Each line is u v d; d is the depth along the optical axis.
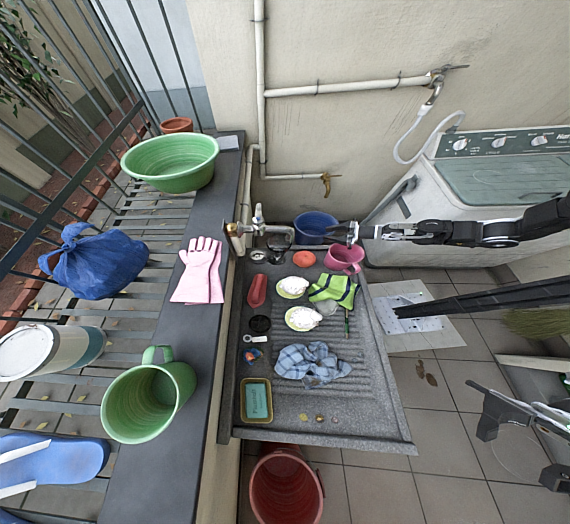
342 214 1.522
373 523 0.823
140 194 2.143
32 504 0.927
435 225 0.524
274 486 0.860
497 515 0.806
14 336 0.343
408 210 0.990
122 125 0.691
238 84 0.745
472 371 1.069
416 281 0.910
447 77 0.701
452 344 0.762
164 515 0.291
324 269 0.748
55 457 0.328
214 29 0.611
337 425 0.505
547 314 1.000
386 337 0.795
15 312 1.444
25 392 0.417
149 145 0.708
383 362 0.561
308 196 1.338
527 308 1.173
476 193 0.726
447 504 0.833
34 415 1.120
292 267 0.765
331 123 0.870
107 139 0.627
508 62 0.657
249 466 0.946
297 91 0.738
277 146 0.987
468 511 0.818
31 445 0.328
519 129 0.798
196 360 0.401
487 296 0.490
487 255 1.114
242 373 0.586
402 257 1.189
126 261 0.462
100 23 0.598
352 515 0.839
